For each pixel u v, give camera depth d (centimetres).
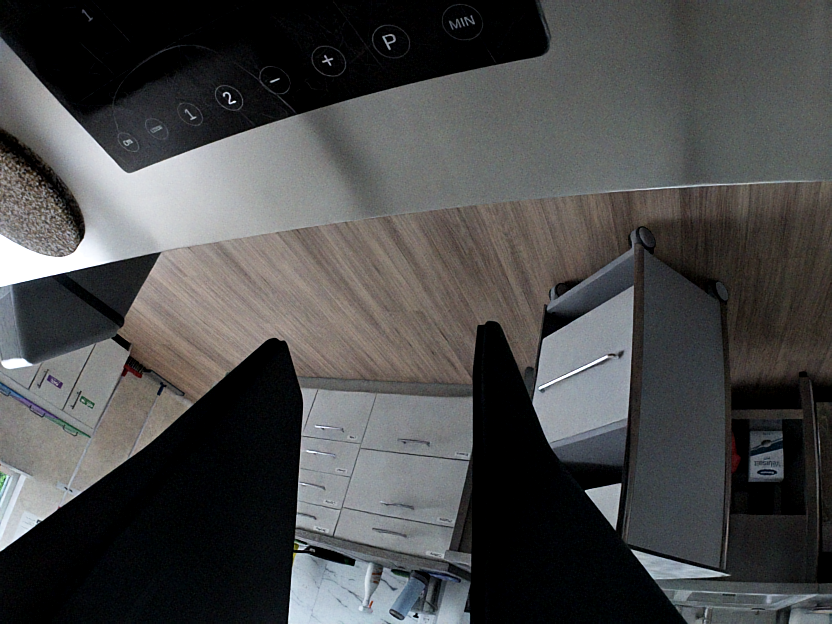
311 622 270.7
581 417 125.8
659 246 143.2
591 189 26.0
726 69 17.9
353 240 180.7
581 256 156.9
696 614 190.4
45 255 48.6
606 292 149.8
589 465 136.2
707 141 21.2
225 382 6.7
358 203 31.9
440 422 242.9
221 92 25.7
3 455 285.2
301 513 240.4
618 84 20.4
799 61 16.2
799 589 131.5
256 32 22.0
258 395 6.9
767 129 19.4
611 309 132.8
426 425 245.1
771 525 149.3
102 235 43.6
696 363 125.9
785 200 113.8
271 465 7.0
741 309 154.4
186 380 383.8
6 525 280.4
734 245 132.9
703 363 127.3
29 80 27.9
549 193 27.1
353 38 21.4
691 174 23.1
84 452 337.2
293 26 21.4
